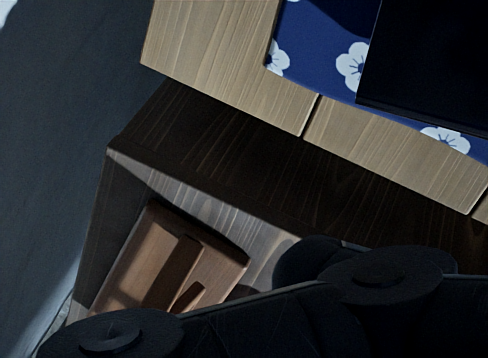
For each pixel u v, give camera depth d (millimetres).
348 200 689
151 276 696
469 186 621
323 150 728
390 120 609
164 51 641
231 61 626
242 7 593
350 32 575
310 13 576
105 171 660
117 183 664
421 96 471
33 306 1163
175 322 93
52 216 1082
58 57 874
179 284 613
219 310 95
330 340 91
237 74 631
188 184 639
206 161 672
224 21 606
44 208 1027
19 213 942
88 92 987
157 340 89
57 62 876
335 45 586
